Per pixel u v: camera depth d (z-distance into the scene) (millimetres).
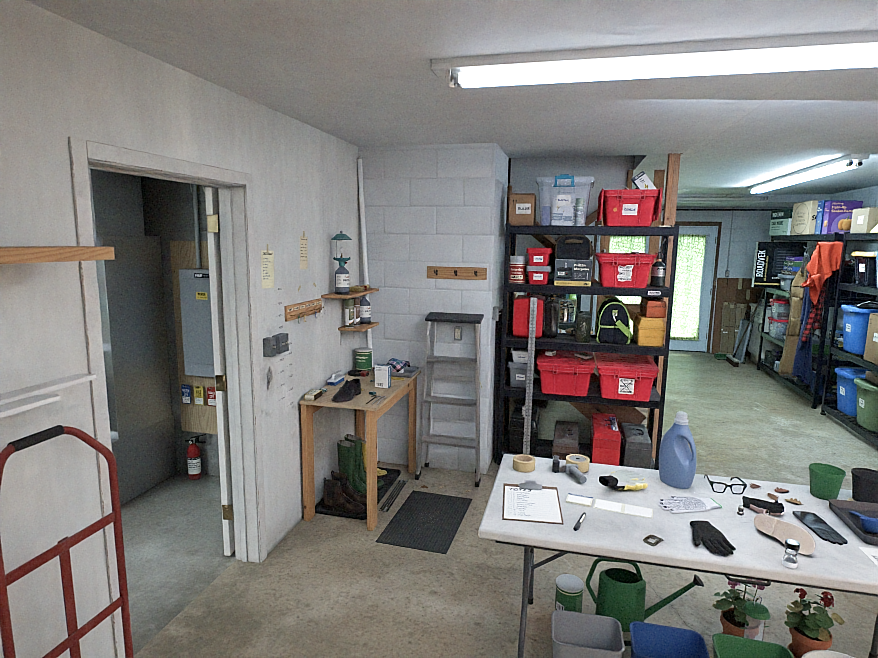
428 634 2522
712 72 1942
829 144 3734
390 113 3014
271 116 2943
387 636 2505
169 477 4128
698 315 9083
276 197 3037
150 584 2853
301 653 2394
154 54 2080
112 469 1736
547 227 4074
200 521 3496
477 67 2074
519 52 2009
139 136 2066
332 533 3377
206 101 2425
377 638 2492
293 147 3188
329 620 2605
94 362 1909
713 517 2132
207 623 2571
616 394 4090
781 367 6310
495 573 2993
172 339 4074
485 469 4264
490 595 2806
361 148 4116
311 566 3033
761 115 2929
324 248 3656
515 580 2933
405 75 2311
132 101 2024
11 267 1618
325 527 3446
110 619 2049
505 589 2856
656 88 2450
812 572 1779
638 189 3820
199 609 2667
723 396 6526
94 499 1952
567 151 4201
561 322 6948
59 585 1830
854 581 1741
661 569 3047
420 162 4023
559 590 2632
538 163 5477
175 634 2496
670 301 3941
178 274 3958
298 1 1599
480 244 4007
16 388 1652
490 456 4439
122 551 1788
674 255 3888
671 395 6541
